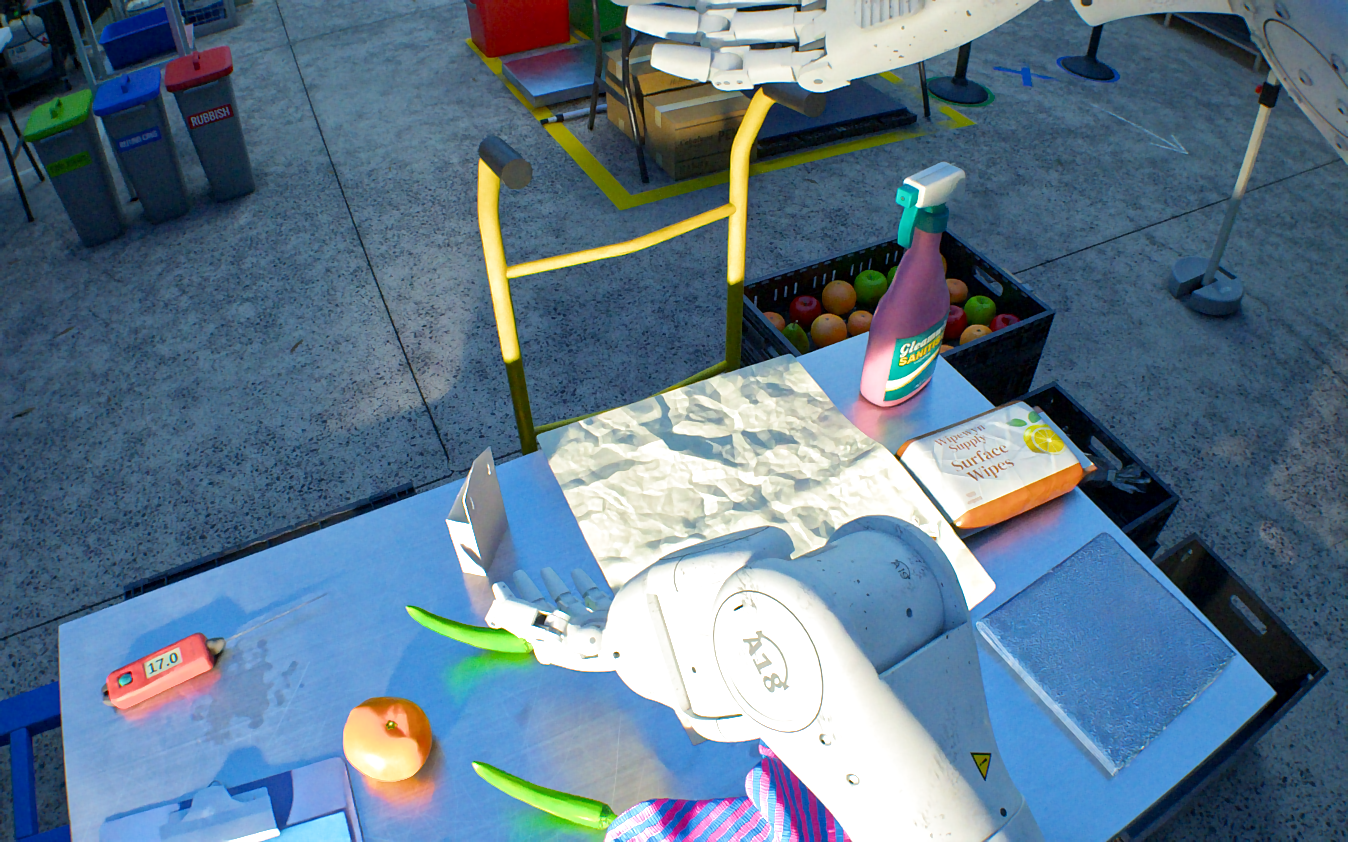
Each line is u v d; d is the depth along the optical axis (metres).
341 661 0.705
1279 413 2.196
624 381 2.294
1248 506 1.954
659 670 0.452
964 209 2.938
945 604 0.381
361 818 0.605
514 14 3.872
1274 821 1.373
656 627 0.446
